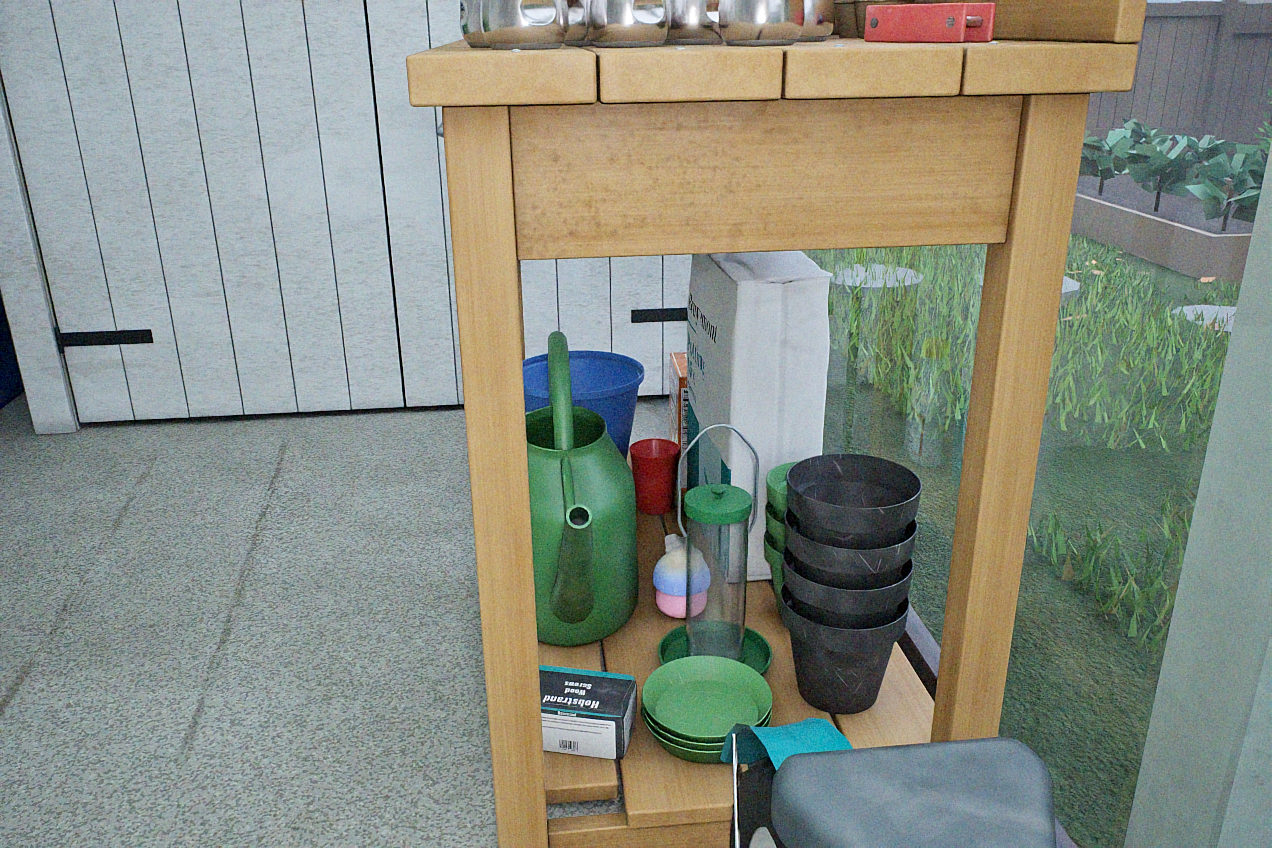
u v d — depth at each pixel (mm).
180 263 2284
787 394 1222
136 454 2257
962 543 890
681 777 977
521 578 828
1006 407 819
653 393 2517
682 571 1210
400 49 2173
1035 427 828
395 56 2177
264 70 2159
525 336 2430
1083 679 1453
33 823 1210
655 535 1438
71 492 2076
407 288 2358
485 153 705
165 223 2250
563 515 1130
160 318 2323
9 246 2215
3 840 1185
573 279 2392
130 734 1361
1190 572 715
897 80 697
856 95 699
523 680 864
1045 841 441
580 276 2391
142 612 1645
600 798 975
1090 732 1345
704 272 1346
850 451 2231
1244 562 660
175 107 2167
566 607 1073
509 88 673
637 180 733
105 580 1742
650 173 732
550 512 1132
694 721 1022
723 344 1234
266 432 2370
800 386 1221
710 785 966
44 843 1180
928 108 736
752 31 762
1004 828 445
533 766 897
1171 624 740
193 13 2106
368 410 2497
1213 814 704
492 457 787
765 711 1010
